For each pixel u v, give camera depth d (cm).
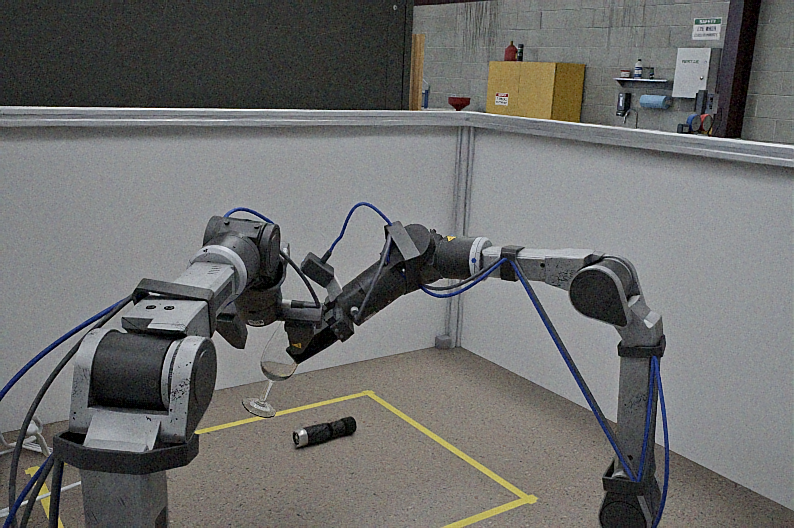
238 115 145.1
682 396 138.3
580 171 152.9
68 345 139.8
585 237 153.5
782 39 671.5
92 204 136.7
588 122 861.0
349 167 164.7
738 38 678.3
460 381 168.9
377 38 169.1
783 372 122.2
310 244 163.5
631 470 91.8
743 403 128.5
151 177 141.5
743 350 127.5
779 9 671.0
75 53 136.0
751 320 125.8
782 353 122.0
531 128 159.0
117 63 140.2
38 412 139.5
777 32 674.5
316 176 160.7
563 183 157.0
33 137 129.0
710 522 118.8
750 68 697.2
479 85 1006.5
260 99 157.1
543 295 164.9
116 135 136.4
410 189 175.0
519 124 162.5
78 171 134.2
